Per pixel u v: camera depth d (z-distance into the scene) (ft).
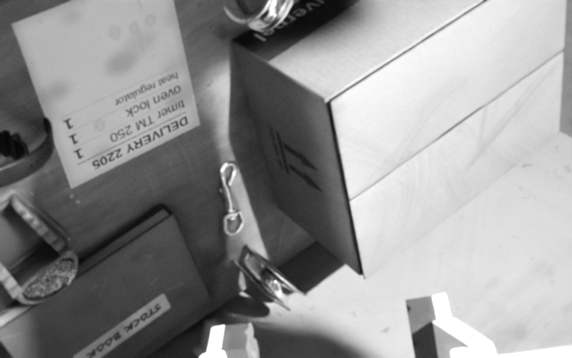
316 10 2.668
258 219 3.143
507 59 2.731
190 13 2.494
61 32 2.255
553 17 2.781
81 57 2.331
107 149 2.541
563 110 3.676
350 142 2.430
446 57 2.520
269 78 2.548
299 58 2.486
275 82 2.526
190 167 2.797
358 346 3.051
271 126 2.759
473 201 3.522
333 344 3.077
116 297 2.774
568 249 3.236
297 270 3.388
